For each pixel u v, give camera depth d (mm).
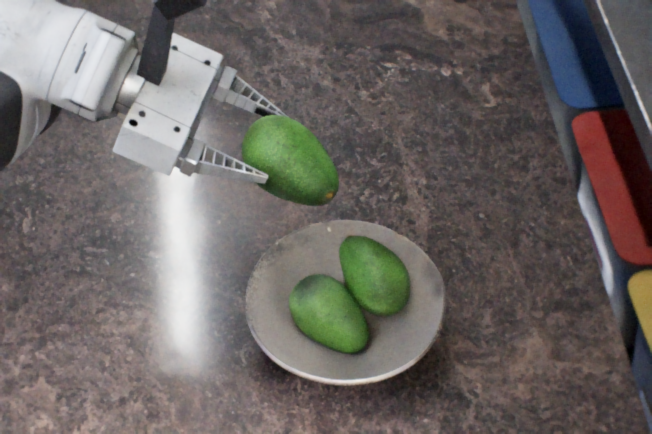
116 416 1317
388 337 1346
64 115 1626
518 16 1726
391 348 1326
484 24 1717
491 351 1355
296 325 1361
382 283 1313
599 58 2012
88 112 1043
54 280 1443
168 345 1376
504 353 1353
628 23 1527
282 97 1634
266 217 1496
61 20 1039
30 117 1086
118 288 1431
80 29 1037
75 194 1532
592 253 1441
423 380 1334
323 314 1312
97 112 1036
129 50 1059
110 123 1613
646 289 1699
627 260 1735
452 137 1574
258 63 1680
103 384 1344
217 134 1593
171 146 1023
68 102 1039
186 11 975
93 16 1057
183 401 1327
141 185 1538
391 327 1354
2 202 1527
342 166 1547
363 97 1629
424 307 1337
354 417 1306
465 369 1341
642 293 1694
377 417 1305
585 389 1319
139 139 1027
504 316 1386
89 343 1381
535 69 1653
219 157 1057
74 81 1009
